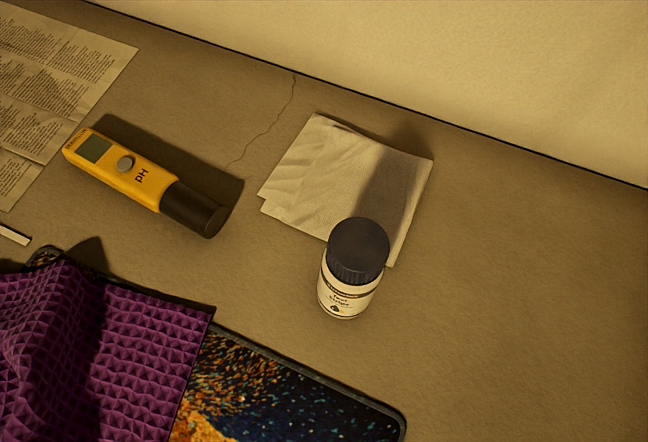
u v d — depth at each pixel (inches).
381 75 19.53
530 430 14.51
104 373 15.05
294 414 14.61
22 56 21.51
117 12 23.17
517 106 18.00
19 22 22.52
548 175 18.70
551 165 18.91
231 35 21.24
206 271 16.84
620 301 16.37
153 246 17.28
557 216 17.87
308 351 15.57
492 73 17.32
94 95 20.48
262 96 20.51
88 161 17.90
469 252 17.19
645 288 16.58
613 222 17.76
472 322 16.02
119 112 20.09
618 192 18.35
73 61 21.38
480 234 17.52
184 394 14.87
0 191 18.29
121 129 19.69
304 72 21.20
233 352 15.46
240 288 16.55
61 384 14.13
